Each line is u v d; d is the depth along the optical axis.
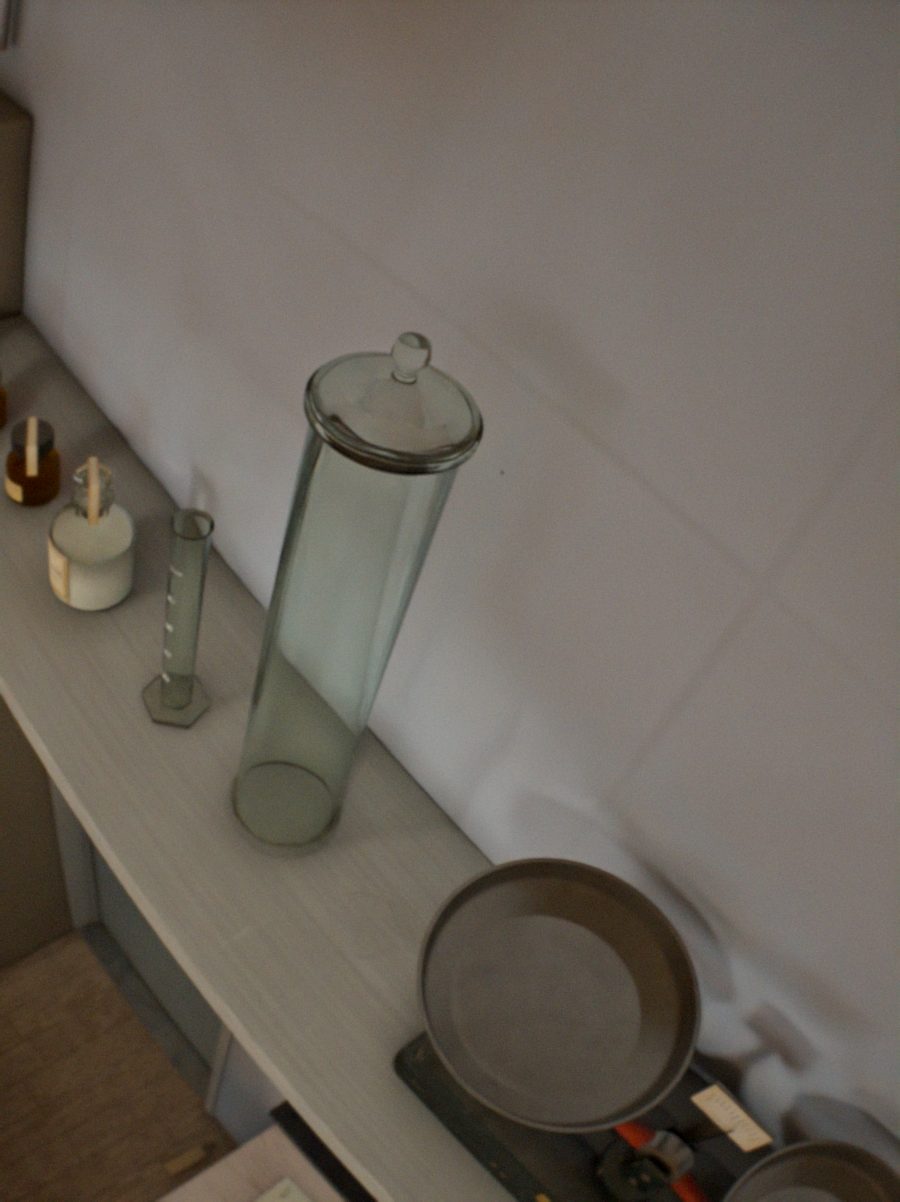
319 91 0.643
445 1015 0.580
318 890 0.782
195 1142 2.410
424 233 0.626
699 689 0.602
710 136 0.450
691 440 0.538
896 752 0.506
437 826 0.859
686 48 0.436
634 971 0.639
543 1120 0.537
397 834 0.842
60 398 1.109
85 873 2.533
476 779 0.817
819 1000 0.613
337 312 0.724
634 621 0.622
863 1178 0.567
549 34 0.490
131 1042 2.569
